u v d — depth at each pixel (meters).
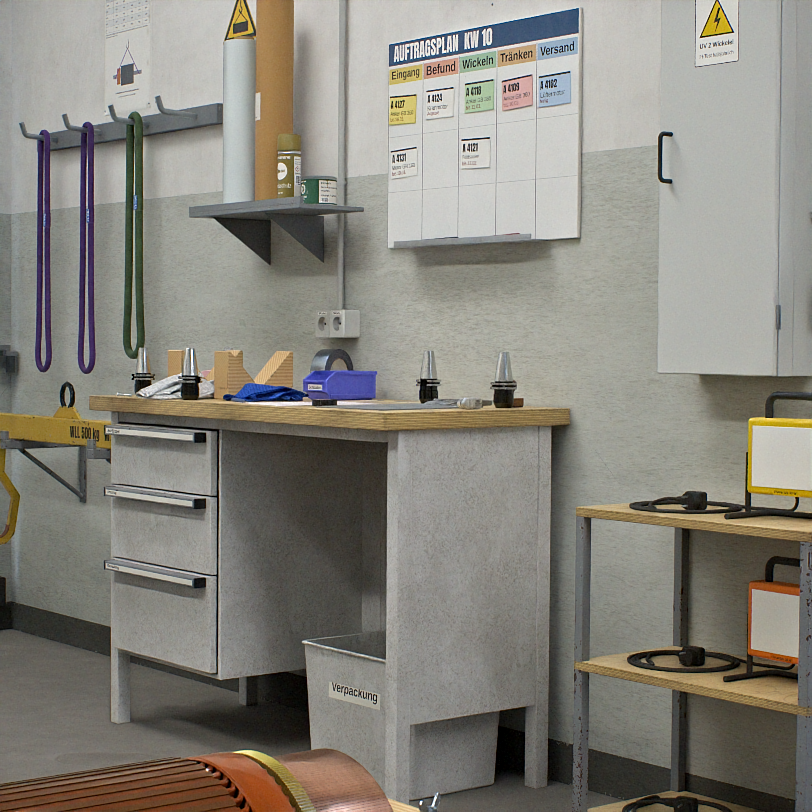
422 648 4.071
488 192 4.512
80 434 5.654
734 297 3.746
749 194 3.710
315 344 5.108
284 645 4.696
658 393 4.094
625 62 4.157
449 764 4.235
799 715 3.379
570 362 4.313
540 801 4.180
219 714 5.122
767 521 3.547
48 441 5.819
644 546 4.135
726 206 3.758
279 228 5.235
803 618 3.369
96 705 5.230
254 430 4.443
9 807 2.090
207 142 5.524
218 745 4.731
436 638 4.096
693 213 3.829
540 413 4.242
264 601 4.652
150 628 4.794
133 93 5.858
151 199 5.783
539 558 4.282
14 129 6.512
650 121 4.099
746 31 3.708
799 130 3.700
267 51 5.017
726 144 3.755
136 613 4.849
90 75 6.077
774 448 3.550
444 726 4.215
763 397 3.858
